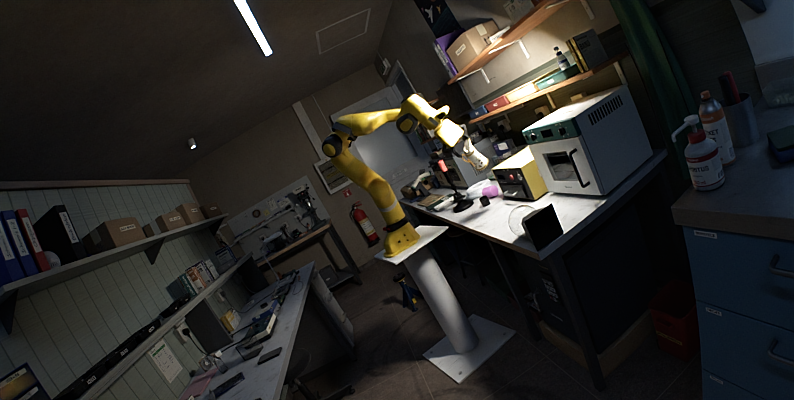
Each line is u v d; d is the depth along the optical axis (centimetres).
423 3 228.4
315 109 437.2
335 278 398.6
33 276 61.6
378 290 350.0
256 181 426.4
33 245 66.5
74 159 187.8
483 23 165.1
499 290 212.7
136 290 129.6
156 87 189.7
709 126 48.1
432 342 208.2
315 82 393.6
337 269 447.1
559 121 106.1
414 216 323.9
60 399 55.1
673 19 77.9
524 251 105.6
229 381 109.6
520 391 130.6
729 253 40.7
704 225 44.3
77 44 106.0
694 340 88.4
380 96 439.2
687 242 50.1
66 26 92.4
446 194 253.7
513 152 194.2
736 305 41.4
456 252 293.6
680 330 87.9
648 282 114.8
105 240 108.4
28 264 61.9
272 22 207.0
